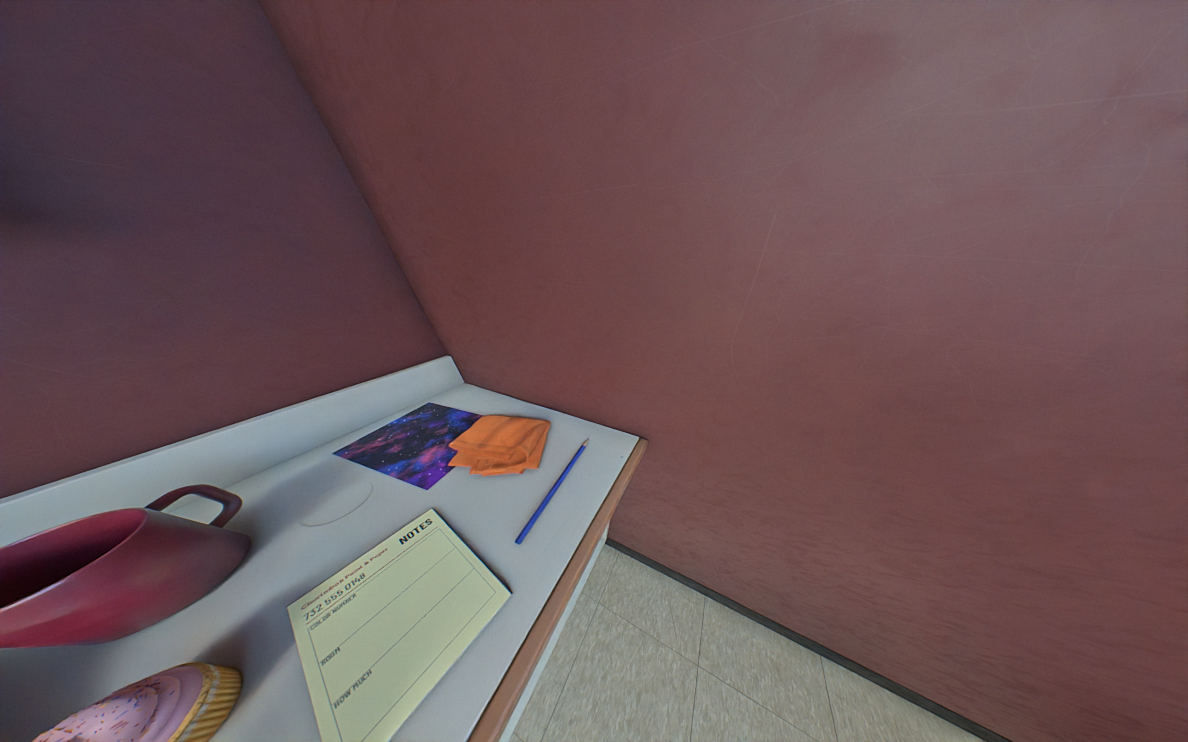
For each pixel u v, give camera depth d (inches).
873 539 11.81
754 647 25.81
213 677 5.58
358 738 5.29
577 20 5.51
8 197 6.39
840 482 10.50
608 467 12.48
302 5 7.75
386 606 7.29
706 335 8.91
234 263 9.59
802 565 16.11
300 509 10.18
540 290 10.92
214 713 5.39
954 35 3.93
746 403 10.02
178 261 8.62
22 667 6.22
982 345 6.02
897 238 5.52
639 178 6.84
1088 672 11.28
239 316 10.12
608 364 12.03
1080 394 5.83
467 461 12.32
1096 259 4.63
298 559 8.51
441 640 6.66
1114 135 3.88
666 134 6.06
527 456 11.86
